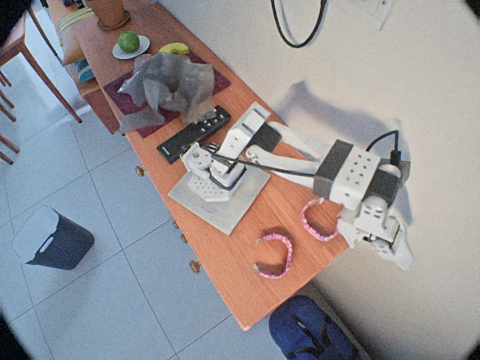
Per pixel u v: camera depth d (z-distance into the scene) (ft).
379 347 2.878
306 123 1.737
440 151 0.985
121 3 2.477
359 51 1.066
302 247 1.504
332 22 1.094
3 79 5.996
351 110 1.313
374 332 2.760
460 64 0.735
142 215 4.518
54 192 4.736
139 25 2.619
